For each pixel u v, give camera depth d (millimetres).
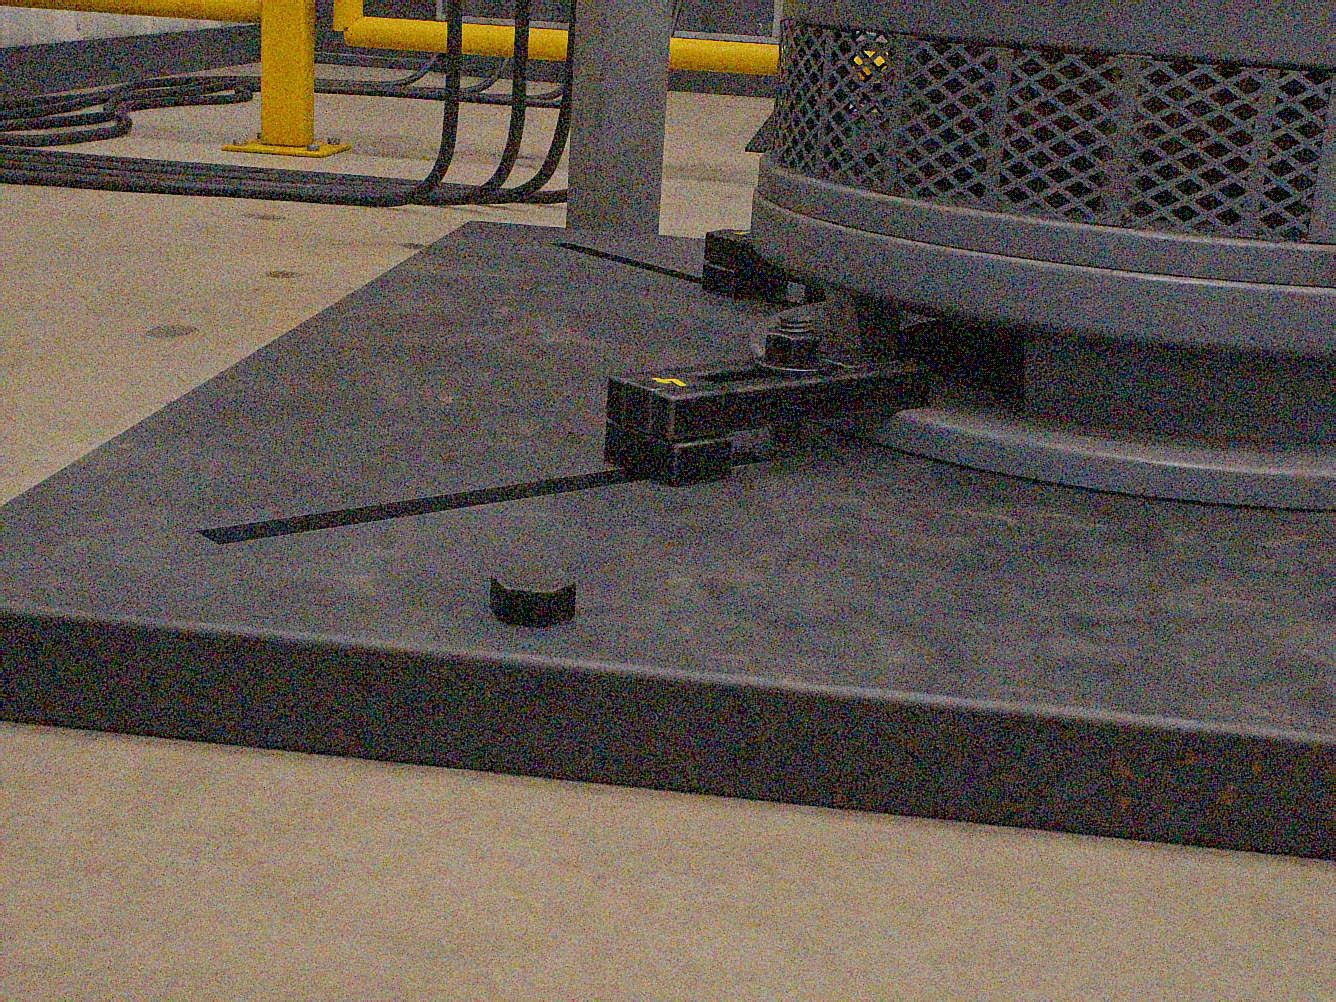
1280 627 651
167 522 686
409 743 591
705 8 3486
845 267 856
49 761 580
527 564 665
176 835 538
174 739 601
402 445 810
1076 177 782
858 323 925
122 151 2104
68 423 966
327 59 3688
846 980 485
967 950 503
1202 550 734
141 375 1078
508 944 491
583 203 1543
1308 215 765
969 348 1098
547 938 496
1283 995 491
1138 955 506
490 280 1218
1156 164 769
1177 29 754
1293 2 744
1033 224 789
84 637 593
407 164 2154
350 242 1587
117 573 629
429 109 2860
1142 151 769
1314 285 768
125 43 2976
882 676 582
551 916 507
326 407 866
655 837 556
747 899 523
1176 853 567
